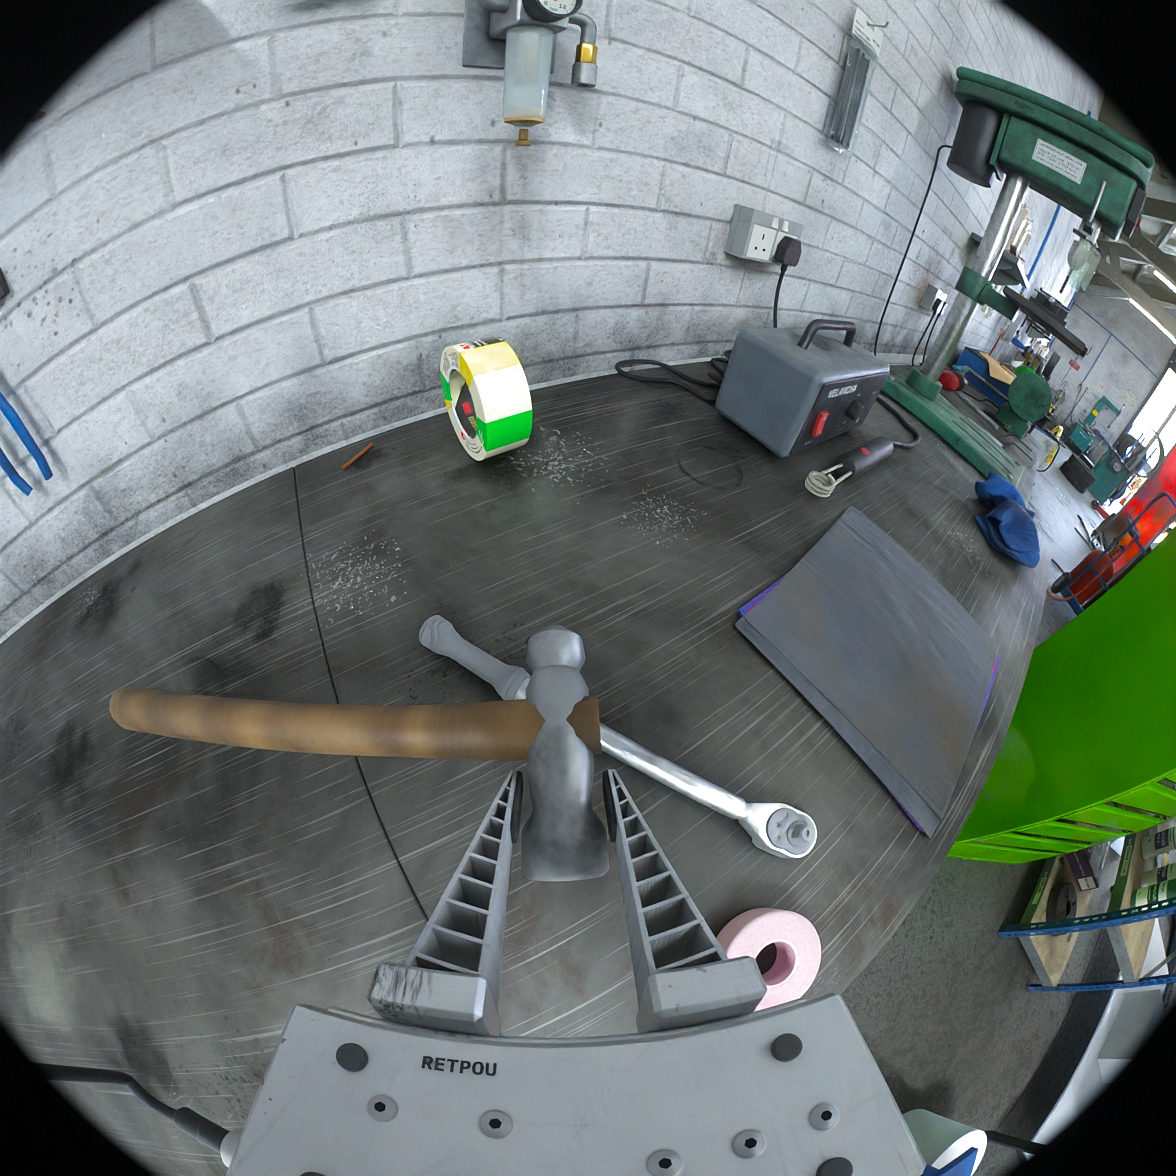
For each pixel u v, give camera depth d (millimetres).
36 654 217
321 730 155
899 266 697
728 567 368
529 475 418
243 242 219
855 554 390
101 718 210
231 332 277
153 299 195
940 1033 505
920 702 292
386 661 288
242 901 170
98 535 294
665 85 252
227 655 271
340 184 230
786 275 595
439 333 422
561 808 137
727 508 416
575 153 306
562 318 490
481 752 153
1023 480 747
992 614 372
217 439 346
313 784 228
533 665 172
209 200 166
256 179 179
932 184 478
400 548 350
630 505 404
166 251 172
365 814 224
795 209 472
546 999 169
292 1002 138
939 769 255
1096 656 492
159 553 321
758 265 552
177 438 309
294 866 194
